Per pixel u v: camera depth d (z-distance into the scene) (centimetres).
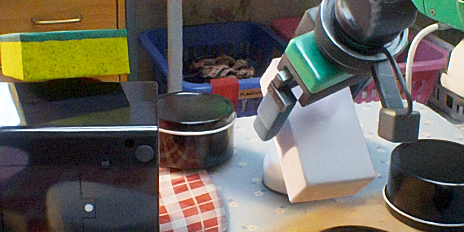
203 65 220.6
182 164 64.5
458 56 82.4
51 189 47.8
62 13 183.0
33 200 48.0
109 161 47.4
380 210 60.7
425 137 72.9
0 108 48.5
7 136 46.0
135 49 239.7
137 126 46.9
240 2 250.0
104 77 192.9
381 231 50.0
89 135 46.5
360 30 45.9
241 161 67.6
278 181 62.1
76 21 181.0
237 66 222.8
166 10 243.1
